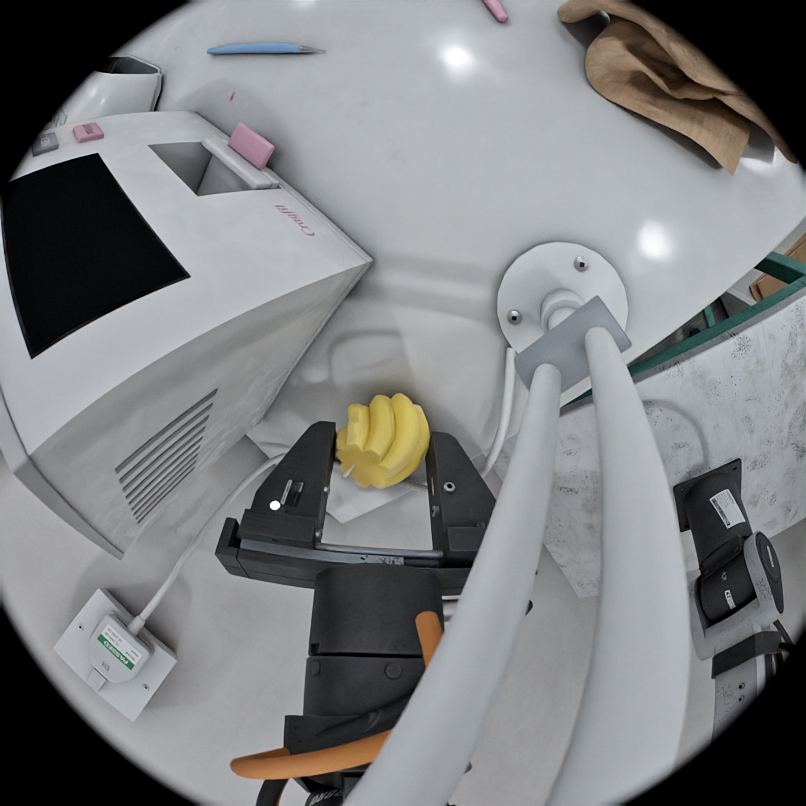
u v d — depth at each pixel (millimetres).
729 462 225
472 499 167
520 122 112
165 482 155
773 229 74
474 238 154
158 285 80
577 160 113
